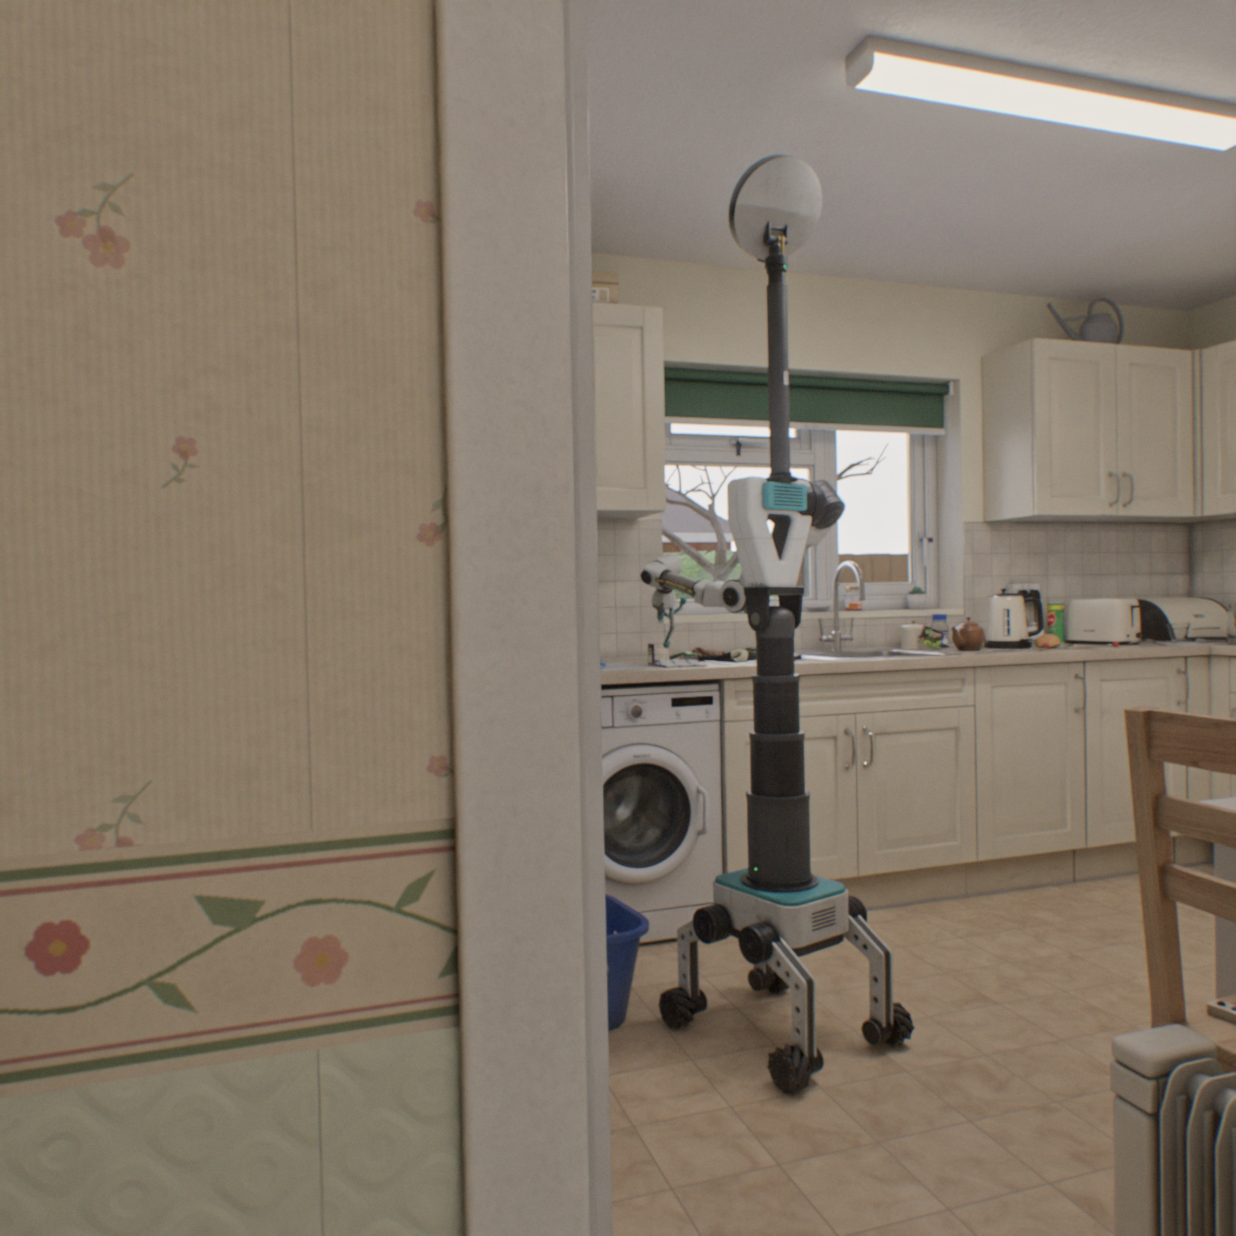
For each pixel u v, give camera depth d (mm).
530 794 443
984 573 4129
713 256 3637
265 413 418
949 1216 1710
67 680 396
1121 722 3647
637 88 2435
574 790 450
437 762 443
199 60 409
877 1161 1880
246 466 416
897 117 2610
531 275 441
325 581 427
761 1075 2229
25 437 390
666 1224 1704
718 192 3067
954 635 3626
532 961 444
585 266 592
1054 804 3552
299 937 425
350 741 431
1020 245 3590
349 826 431
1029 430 3855
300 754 424
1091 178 3021
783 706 2360
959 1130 1983
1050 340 3842
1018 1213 1714
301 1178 426
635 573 3631
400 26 435
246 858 418
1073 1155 1887
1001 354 4000
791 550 2403
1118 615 3845
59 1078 396
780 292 2352
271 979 422
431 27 439
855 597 3994
